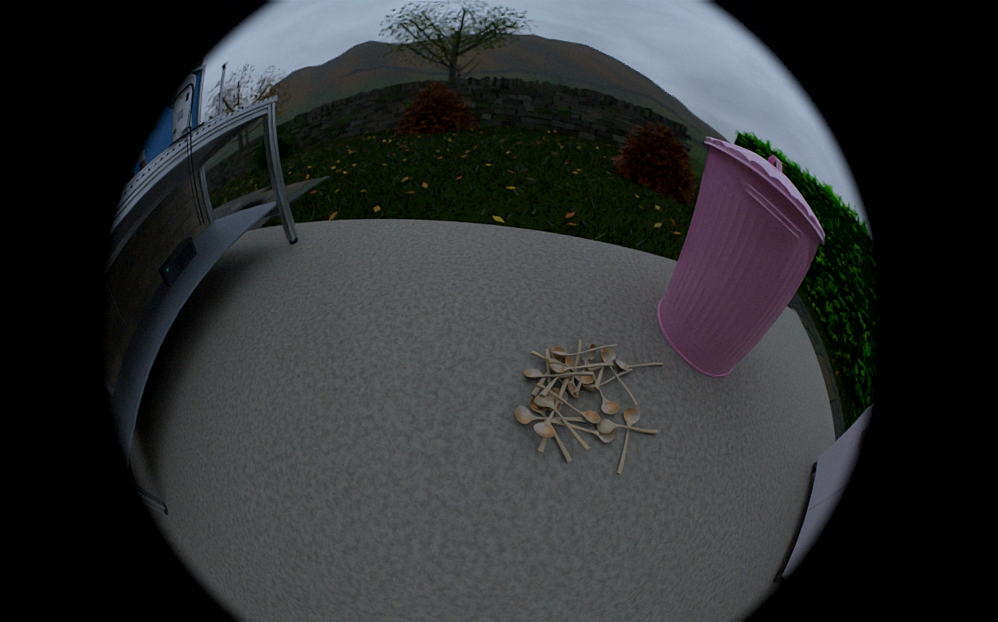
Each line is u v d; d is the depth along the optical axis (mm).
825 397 440
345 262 925
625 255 1046
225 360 574
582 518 410
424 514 411
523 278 887
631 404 586
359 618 199
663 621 150
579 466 488
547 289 855
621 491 442
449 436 528
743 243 384
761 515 263
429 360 654
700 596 163
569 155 3073
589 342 715
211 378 514
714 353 581
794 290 321
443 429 538
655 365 653
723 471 424
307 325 706
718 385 612
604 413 572
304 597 187
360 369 622
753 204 312
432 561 343
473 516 416
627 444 516
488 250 992
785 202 220
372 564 315
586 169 2628
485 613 262
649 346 712
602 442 523
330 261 931
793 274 290
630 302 839
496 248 1004
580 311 795
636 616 199
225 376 535
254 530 266
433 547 365
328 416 526
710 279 518
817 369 598
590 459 498
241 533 236
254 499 329
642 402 589
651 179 2502
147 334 290
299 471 421
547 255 991
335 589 242
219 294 795
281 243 1059
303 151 4993
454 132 3908
